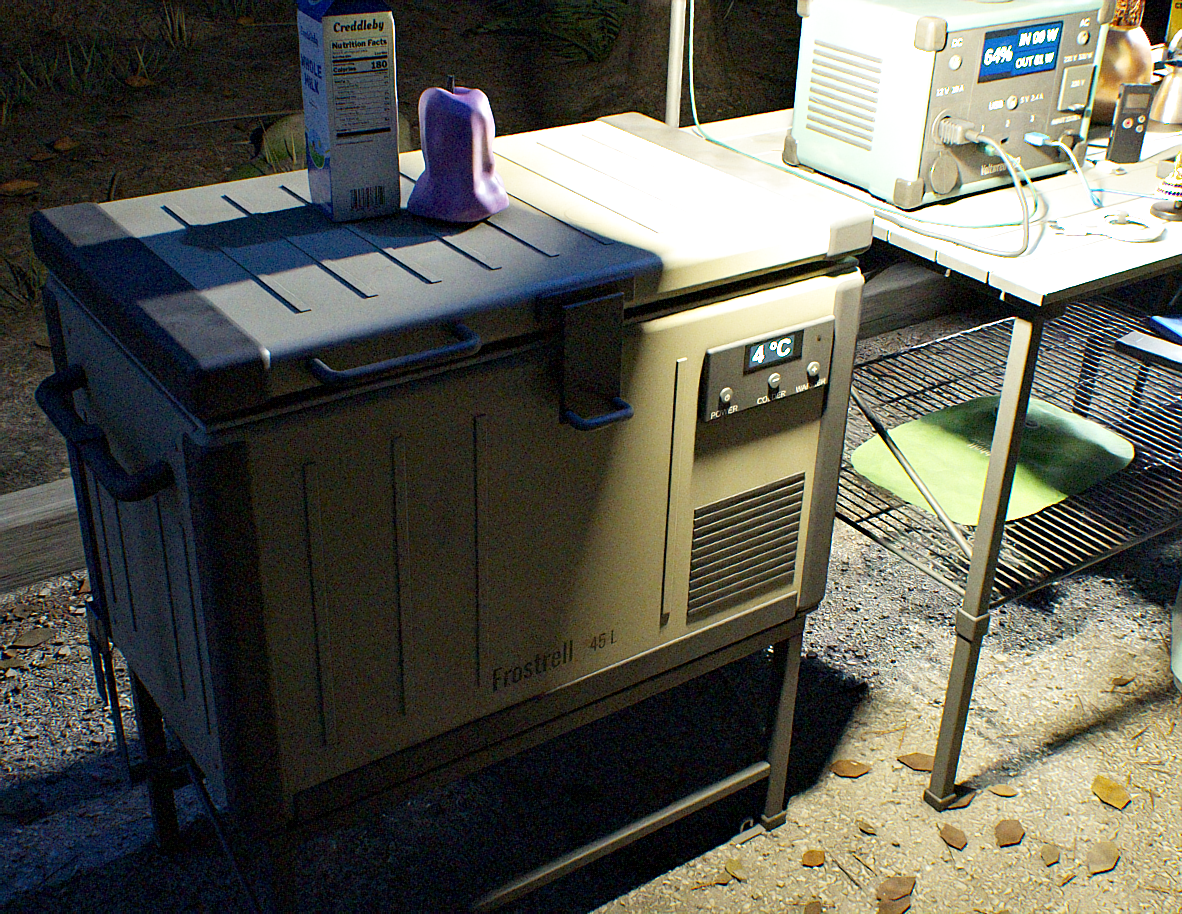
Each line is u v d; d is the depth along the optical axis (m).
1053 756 1.930
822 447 1.528
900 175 1.633
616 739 1.935
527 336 1.262
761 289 1.388
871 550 2.370
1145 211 1.678
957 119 1.608
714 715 1.985
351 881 1.697
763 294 1.389
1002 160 1.706
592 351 1.261
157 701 1.447
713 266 1.327
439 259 1.268
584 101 4.469
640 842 1.767
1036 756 1.929
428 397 1.203
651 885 1.705
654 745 1.926
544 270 1.252
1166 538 2.430
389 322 1.153
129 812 1.787
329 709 1.280
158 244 1.280
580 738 1.935
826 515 1.580
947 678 2.073
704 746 1.928
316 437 1.154
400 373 1.190
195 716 1.335
